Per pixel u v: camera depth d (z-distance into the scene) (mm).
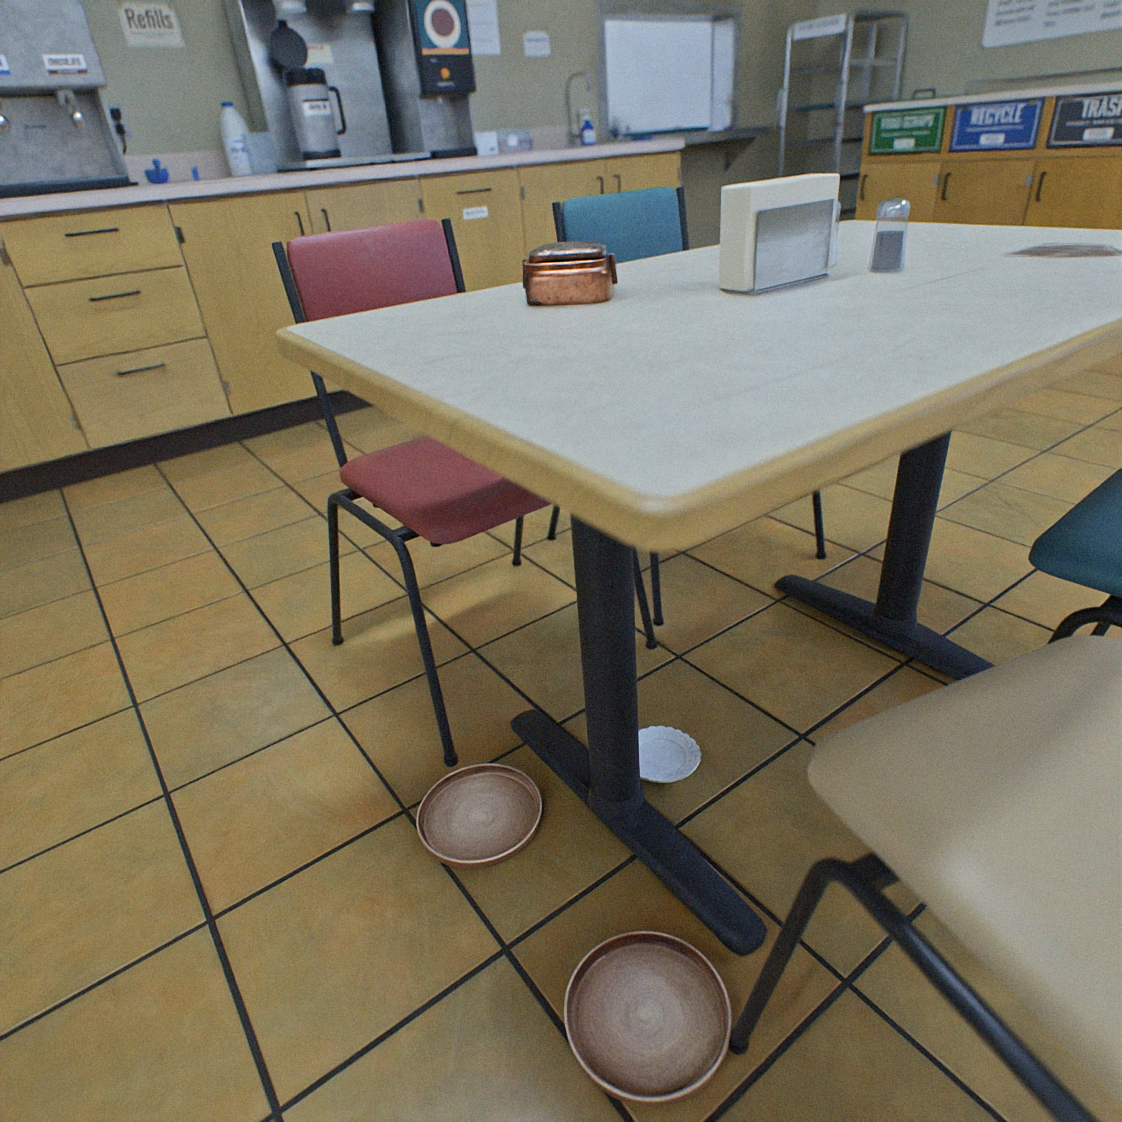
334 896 1081
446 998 939
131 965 1011
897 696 1364
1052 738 651
